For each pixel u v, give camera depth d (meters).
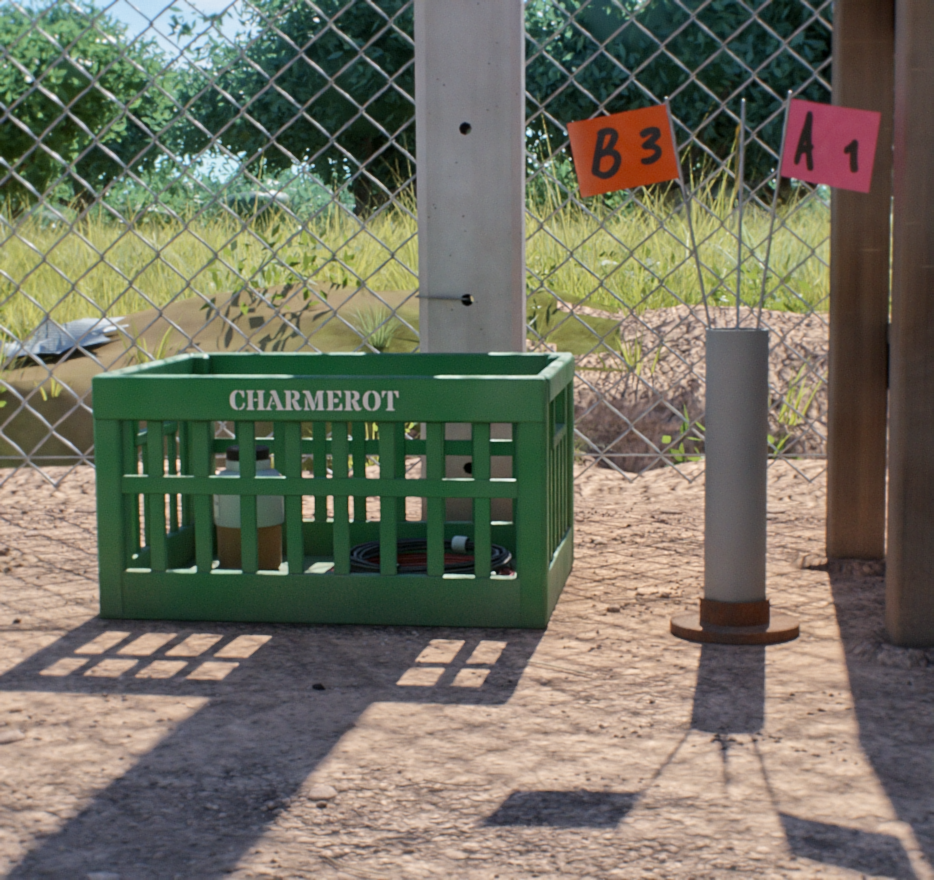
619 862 0.975
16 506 2.276
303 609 1.574
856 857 0.980
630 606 1.638
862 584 1.729
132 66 43.534
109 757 1.179
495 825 1.038
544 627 1.545
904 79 1.384
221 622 1.585
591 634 1.524
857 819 1.043
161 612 1.594
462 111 2.030
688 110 46.156
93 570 1.837
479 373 1.819
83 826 1.043
